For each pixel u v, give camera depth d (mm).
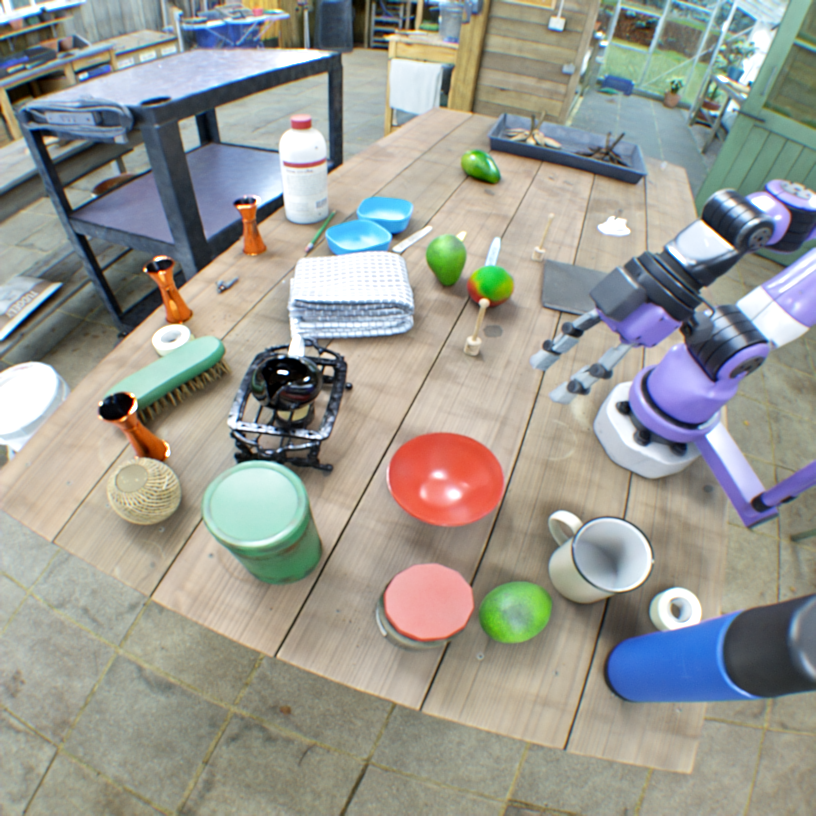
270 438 576
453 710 398
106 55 2596
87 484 514
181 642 1079
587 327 403
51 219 2317
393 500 537
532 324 740
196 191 1221
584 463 584
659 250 940
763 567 1295
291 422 555
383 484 548
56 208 1087
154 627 1094
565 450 595
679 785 889
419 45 2371
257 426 506
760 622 245
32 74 2176
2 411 1198
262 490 379
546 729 387
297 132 732
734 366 419
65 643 1027
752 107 1877
